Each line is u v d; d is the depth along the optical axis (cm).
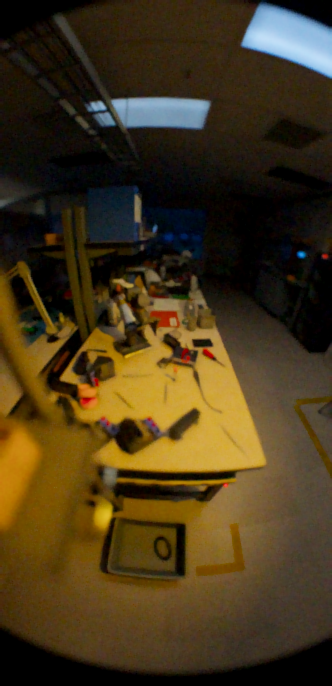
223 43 41.8
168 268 330.7
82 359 87.9
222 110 110.7
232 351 253.8
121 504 80.5
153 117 128.4
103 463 25.6
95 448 27.0
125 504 93.7
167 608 44.5
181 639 30.1
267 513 88.3
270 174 249.0
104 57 51.6
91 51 44.8
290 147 149.1
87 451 27.2
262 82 68.1
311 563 56.2
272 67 52.5
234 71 63.2
